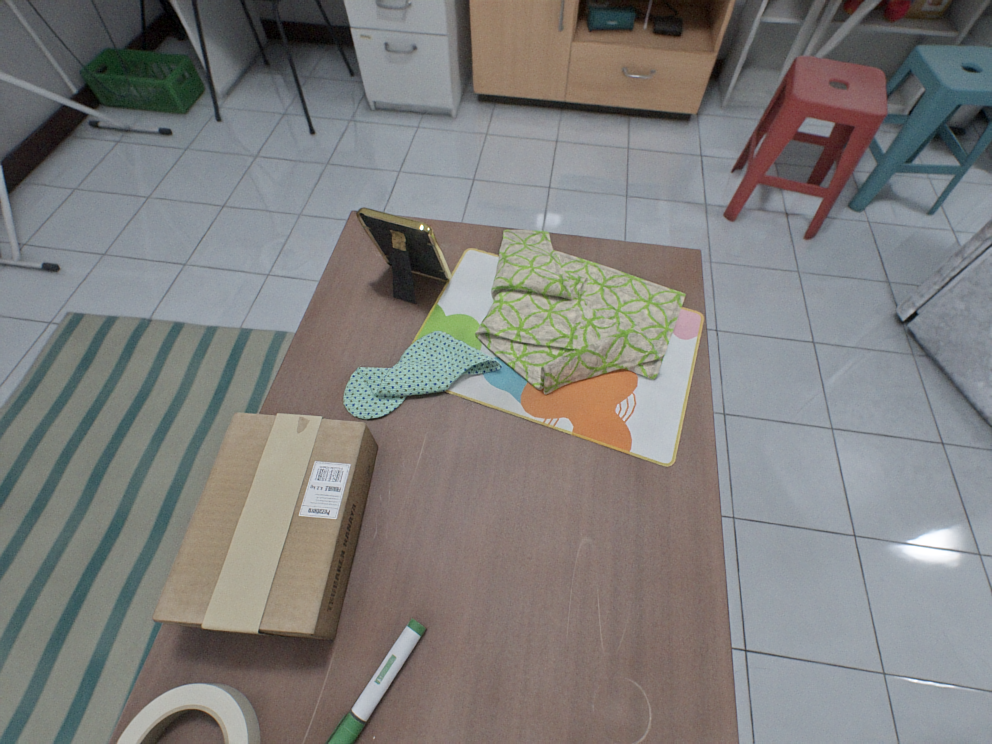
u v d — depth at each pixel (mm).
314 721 440
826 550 1229
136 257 1716
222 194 1889
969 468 1345
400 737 435
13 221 1801
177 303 1613
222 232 1783
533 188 1925
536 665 464
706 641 476
